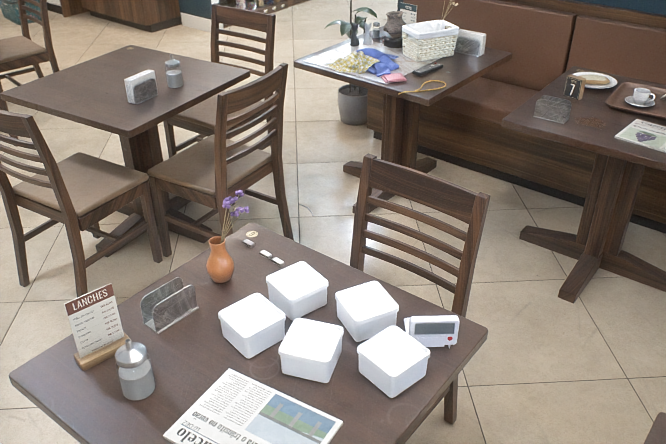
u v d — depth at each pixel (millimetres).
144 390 1355
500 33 3608
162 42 5837
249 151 2698
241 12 3408
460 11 3704
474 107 3476
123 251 3114
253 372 1430
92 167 2857
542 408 2295
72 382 1408
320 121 4372
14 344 2581
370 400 1361
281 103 2774
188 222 2906
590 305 2763
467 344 1500
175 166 2861
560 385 2385
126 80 2659
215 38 3531
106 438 1283
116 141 4129
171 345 1502
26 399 2342
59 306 2775
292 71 5189
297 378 1414
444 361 1455
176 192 2806
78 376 1422
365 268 2990
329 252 3098
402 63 3107
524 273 2952
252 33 6051
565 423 2239
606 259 2940
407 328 1536
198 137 3652
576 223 3300
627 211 2784
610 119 2555
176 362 1456
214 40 3534
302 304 1556
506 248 3118
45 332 2639
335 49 3288
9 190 2684
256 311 1501
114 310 1448
